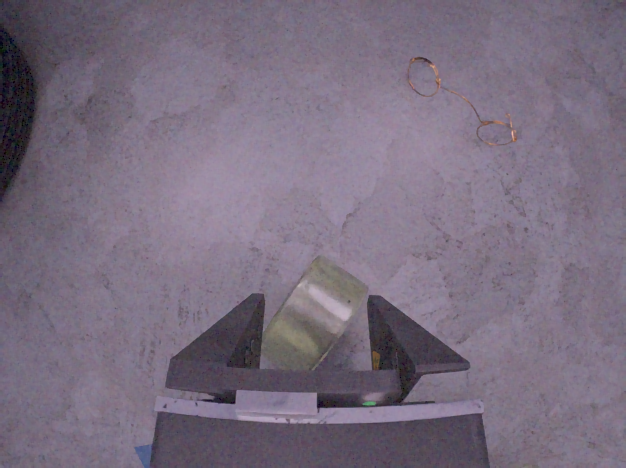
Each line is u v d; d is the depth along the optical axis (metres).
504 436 0.258
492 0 0.276
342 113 0.272
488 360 0.262
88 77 0.279
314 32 0.276
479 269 0.265
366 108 0.272
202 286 0.268
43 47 0.282
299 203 0.270
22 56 0.261
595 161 0.267
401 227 0.268
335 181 0.270
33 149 0.277
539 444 0.257
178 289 0.268
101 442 0.263
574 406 0.258
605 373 0.258
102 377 0.266
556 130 0.269
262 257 0.269
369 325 0.197
